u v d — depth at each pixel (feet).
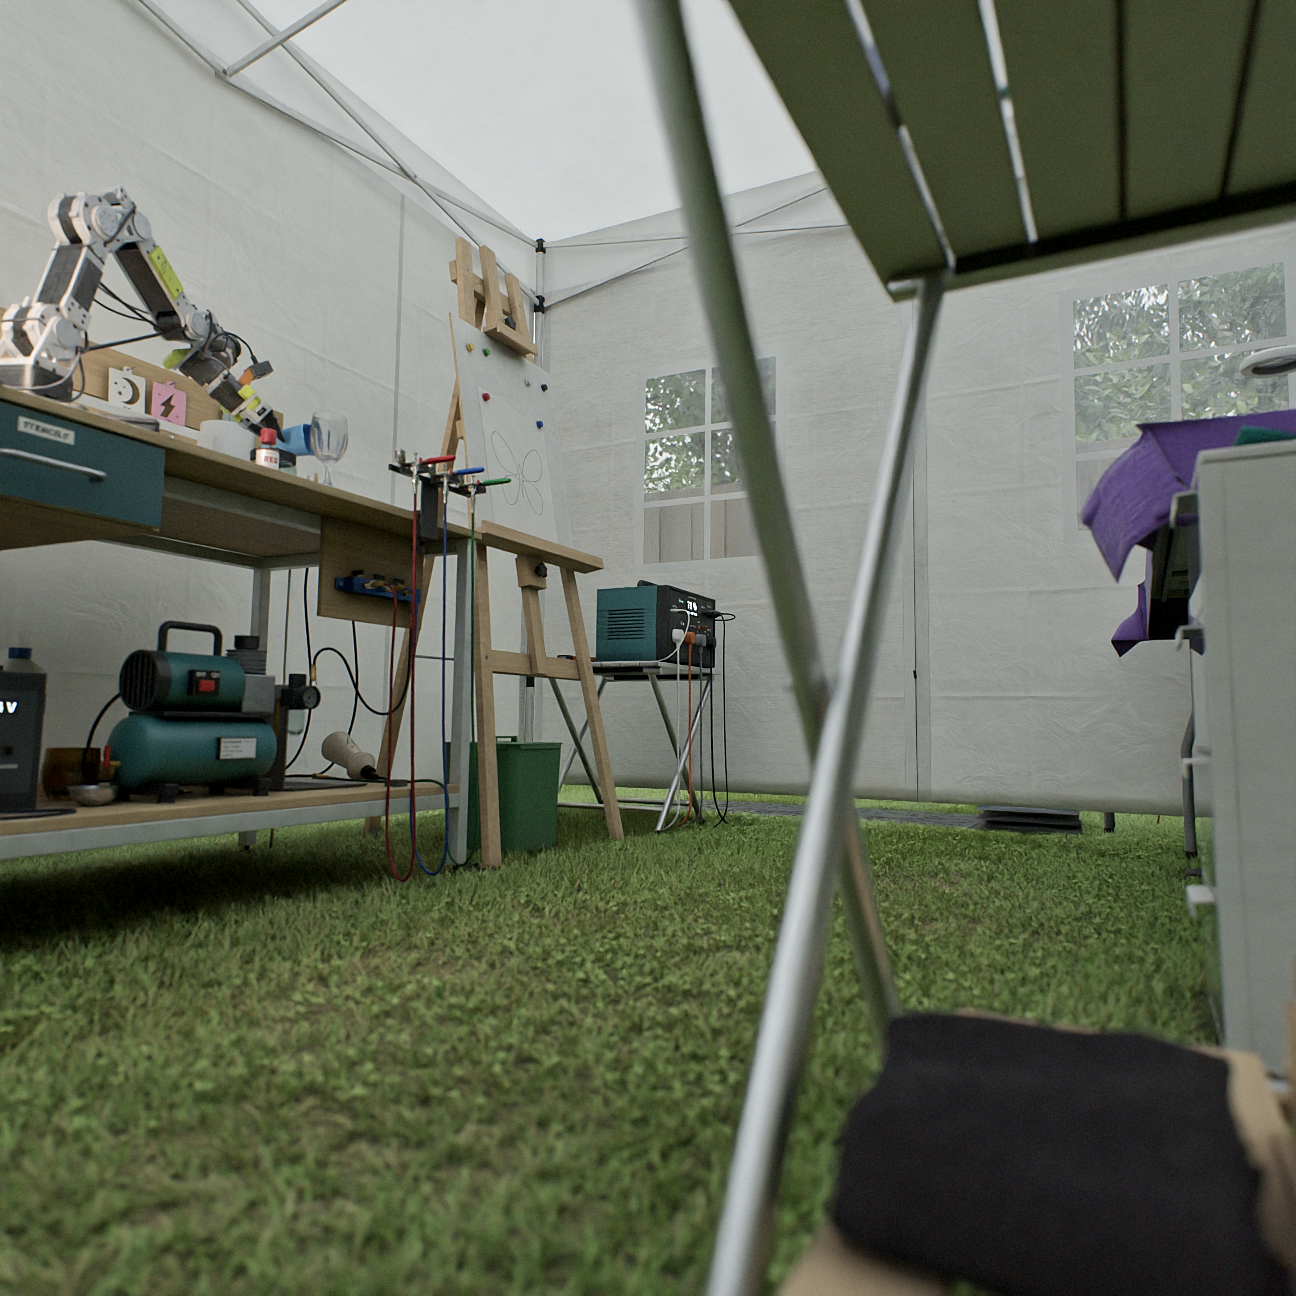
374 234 10.035
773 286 11.219
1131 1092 1.208
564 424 12.430
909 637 10.109
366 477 9.794
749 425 1.525
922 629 10.049
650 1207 2.160
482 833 6.935
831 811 1.552
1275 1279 1.014
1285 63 1.854
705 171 1.354
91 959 3.944
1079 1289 1.025
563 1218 2.108
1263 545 3.066
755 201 11.487
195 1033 3.325
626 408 12.006
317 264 9.311
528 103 10.714
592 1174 2.255
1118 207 2.349
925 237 2.484
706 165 1.351
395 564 6.720
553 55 10.257
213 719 5.325
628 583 11.757
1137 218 2.385
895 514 2.011
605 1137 2.514
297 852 7.413
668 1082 2.880
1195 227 2.340
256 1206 2.157
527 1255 1.919
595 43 10.274
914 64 1.849
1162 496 3.964
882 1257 1.151
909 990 3.765
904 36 1.777
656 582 11.582
